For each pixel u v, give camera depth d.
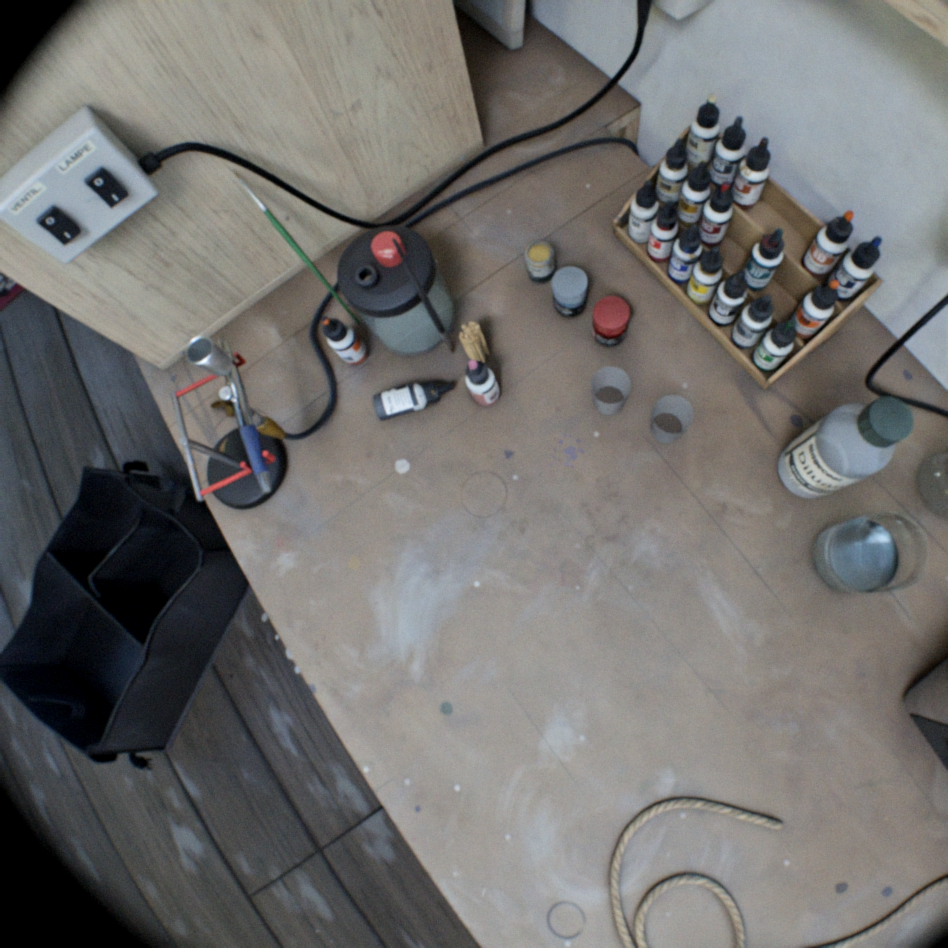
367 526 0.517
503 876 0.428
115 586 1.181
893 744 0.431
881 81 0.373
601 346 0.548
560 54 0.661
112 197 0.364
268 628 1.287
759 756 0.439
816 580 0.473
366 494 0.526
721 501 0.498
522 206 0.601
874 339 0.528
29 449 1.476
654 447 0.517
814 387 0.520
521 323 0.562
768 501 0.495
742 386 0.526
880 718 0.438
